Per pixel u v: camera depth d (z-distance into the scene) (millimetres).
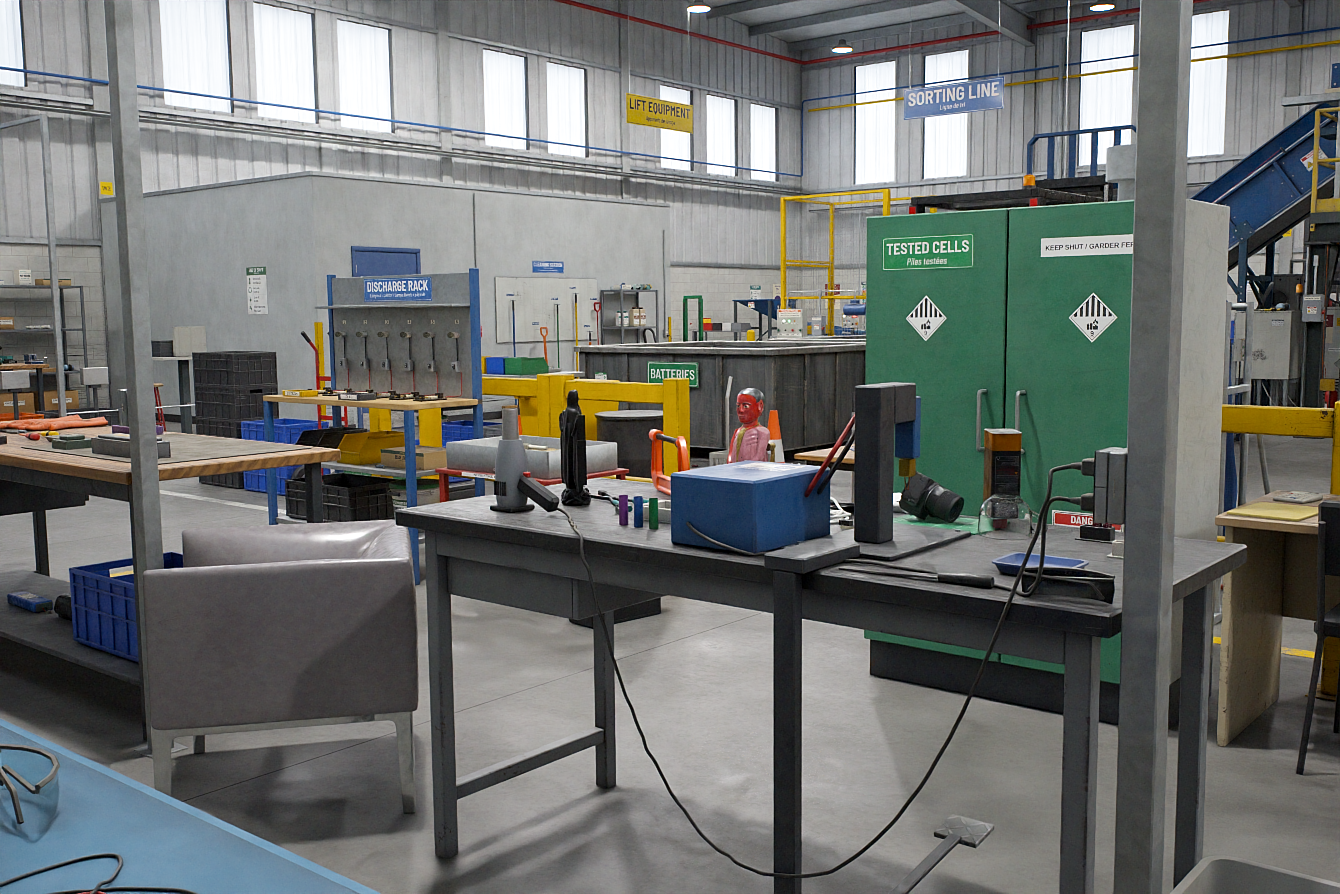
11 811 1239
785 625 2343
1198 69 24462
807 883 3050
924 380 4469
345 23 20316
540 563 2881
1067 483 4167
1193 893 2164
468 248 15980
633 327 17894
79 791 1289
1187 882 2158
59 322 11491
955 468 4423
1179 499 4072
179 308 16218
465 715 4352
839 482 10125
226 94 18822
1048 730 4136
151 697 3309
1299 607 4360
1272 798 3547
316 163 19979
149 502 3924
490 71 22738
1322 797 3551
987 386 4317
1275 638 4357
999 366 4282
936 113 20804
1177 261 1912
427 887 3050
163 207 16240
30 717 4378
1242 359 12364
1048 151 11342
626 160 25462
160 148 17954
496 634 5445
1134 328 1935
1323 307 12913
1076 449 4137
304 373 14587
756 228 29149
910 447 2646
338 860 3206
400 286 7009
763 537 2505
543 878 3092
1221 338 4308
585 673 4843
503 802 3575
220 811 3530
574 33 24173
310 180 14170
